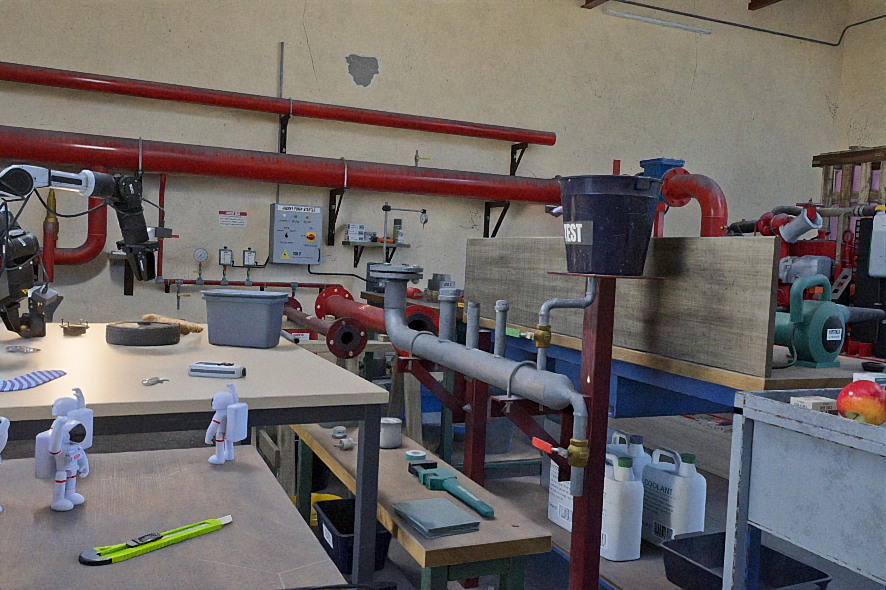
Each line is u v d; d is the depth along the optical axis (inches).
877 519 48.76
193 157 203.30
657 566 88.44
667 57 278.49
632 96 273.61
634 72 273.21
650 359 76.49
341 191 220.01
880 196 216.25
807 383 65.35
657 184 68.98
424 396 158.00
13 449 151.77
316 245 224.33
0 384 51.54
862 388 51.10
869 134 301.50
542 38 257.38
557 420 114.39
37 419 46.94
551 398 64.50
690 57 282.63
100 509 34.46
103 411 48.45
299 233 222.07
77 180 65.82
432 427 144.20
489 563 57.70
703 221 203.27
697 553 87.65
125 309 211.24
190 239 216.74
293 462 112.16
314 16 226.34
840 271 160.57
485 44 249.13
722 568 88.48
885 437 47.17
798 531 54.19
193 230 216.90
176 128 213.23
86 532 31.74
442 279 139.89
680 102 282.29
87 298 207.27
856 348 150.51
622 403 85.75
